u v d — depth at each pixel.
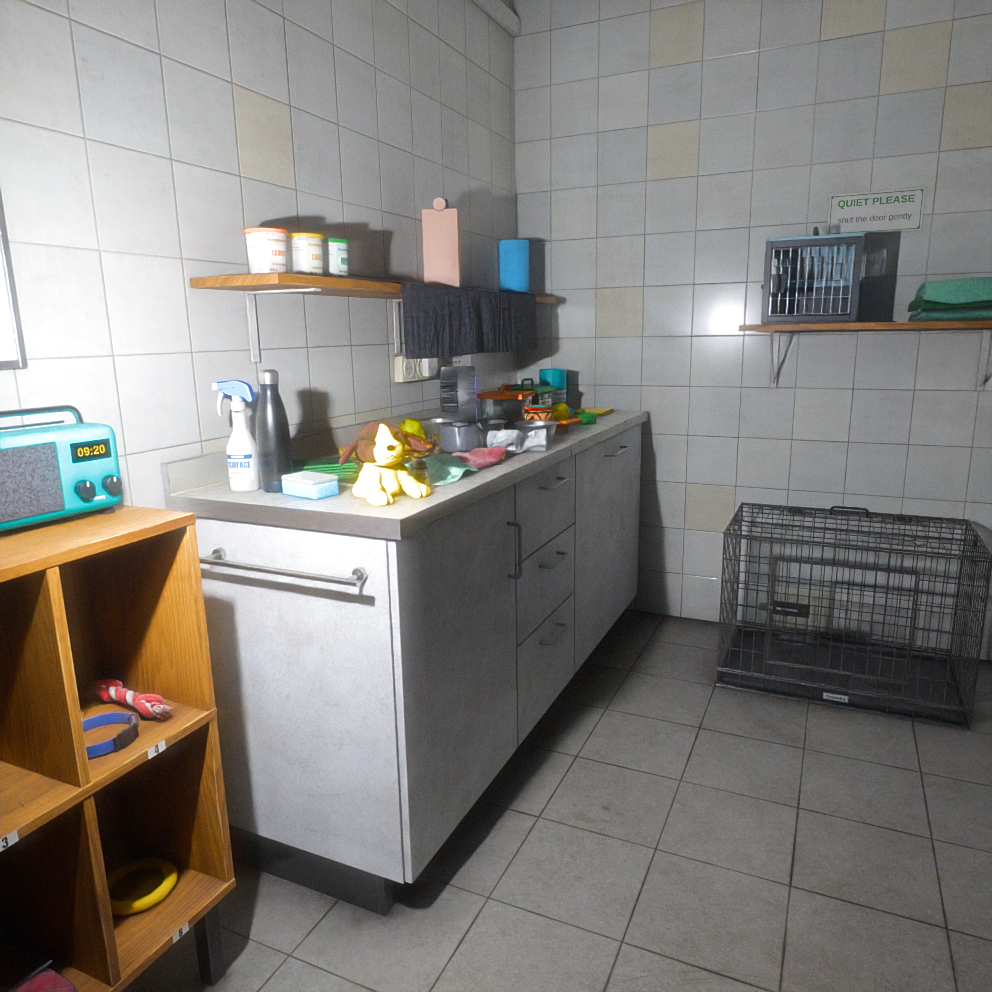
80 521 1.221
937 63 2.456
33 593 1.059
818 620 2.984
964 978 1.427
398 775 1.506
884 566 2.840
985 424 2.608
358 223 2.164
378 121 2.216
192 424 1.664
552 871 1.729
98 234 1.422
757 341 2.864
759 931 1.547
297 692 1.574
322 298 2.042
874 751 2.190
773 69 2.655
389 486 1.513
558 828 1.877
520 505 1.936
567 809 1.951
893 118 2.537
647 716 2.410
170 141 1.554
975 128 2.449
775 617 3.053
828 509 2.805
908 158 2.542
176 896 1.381
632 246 2.987
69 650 1.076
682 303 2.952
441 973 1.459
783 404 2.872
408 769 1.501
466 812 1.774
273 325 1.875
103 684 1.364
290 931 1.568
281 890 1.685
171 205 1.568
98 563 1.376
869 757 2.160
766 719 2.379
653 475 3.145
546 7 2.937
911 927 1.550
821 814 1.913
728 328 2.899
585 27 2.891
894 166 2.564
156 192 1.532
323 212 2.018
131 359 1.509
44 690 1.098
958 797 1.971
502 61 2.937
